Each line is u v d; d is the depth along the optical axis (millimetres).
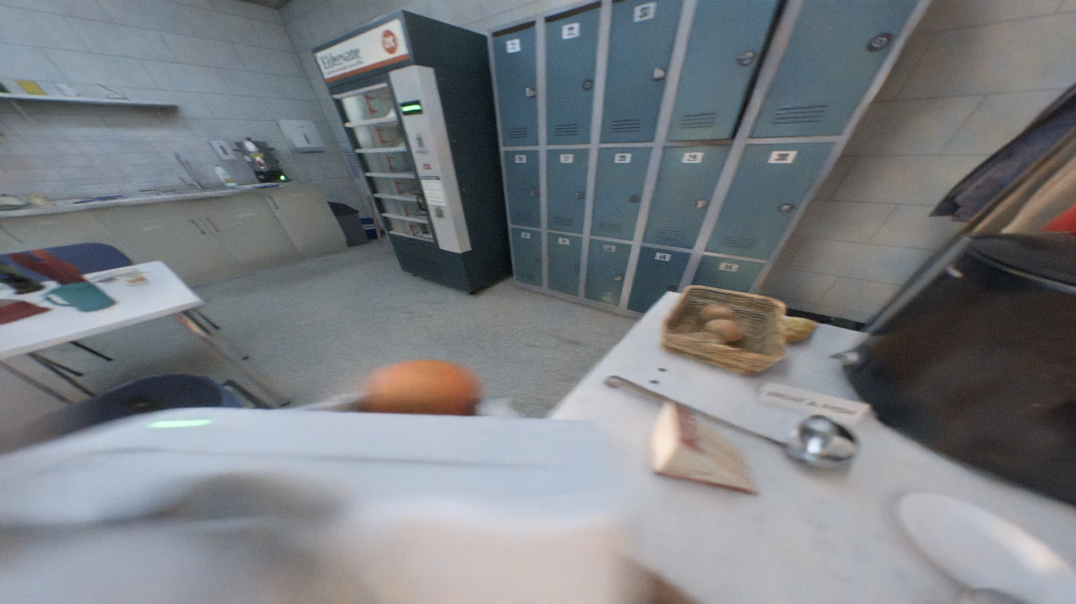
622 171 1414
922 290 423
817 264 1552
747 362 508
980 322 333
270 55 2742
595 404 489
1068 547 304
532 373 1498
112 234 2145
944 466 381
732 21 933
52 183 2183
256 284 2640
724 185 1221
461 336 1813
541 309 2083
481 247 2130
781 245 1233
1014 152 852
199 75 2488
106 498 75
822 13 851
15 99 1936
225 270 2739
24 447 472
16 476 84
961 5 946
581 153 1473
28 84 1891
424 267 2396
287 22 2693
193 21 2361
